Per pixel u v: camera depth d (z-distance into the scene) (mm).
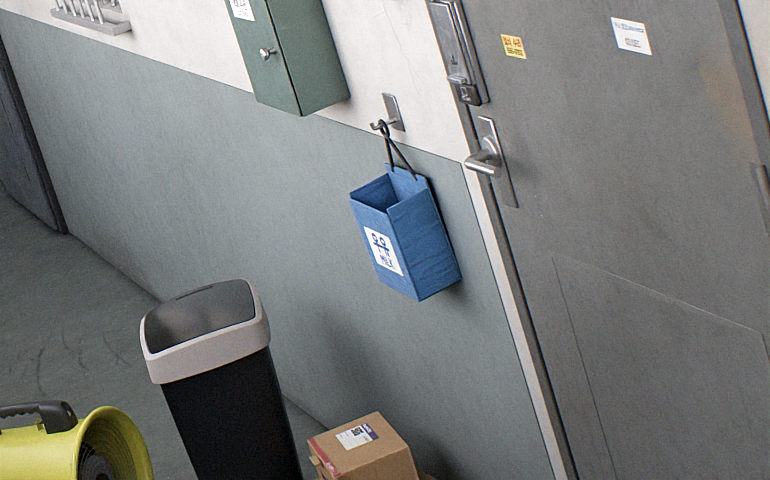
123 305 6827
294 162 4557
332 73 3984
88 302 7007
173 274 6337
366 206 3807
